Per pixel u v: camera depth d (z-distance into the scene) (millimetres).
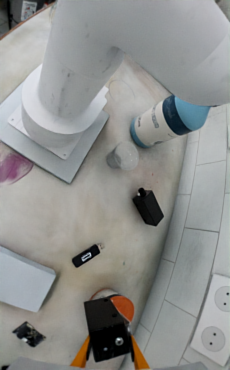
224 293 239
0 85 240
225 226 312
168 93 515
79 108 195
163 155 457
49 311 246
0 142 238
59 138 233
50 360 224
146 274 381
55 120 210
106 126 359
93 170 331
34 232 256
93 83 146
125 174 374
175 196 470
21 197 251
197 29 73
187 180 466
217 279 264
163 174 449
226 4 684
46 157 270
